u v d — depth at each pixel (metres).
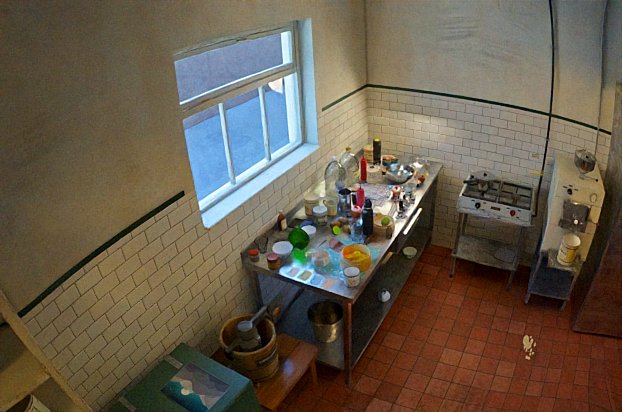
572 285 2.703
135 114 1.519
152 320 1.807
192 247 2.000
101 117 1.362
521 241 2.964
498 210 2.938
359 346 2.628
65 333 1.284
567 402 1.984
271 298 2.805
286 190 2.702
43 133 1.106
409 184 2.990
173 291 1.920
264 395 2.008
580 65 2.419
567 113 2.689
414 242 3.652
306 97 2.822
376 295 3.073
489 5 2.632
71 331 1.322
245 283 2.486
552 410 1.971
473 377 2.478
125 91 1.440
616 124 2.268
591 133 2.619
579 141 2.721
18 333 0.753
